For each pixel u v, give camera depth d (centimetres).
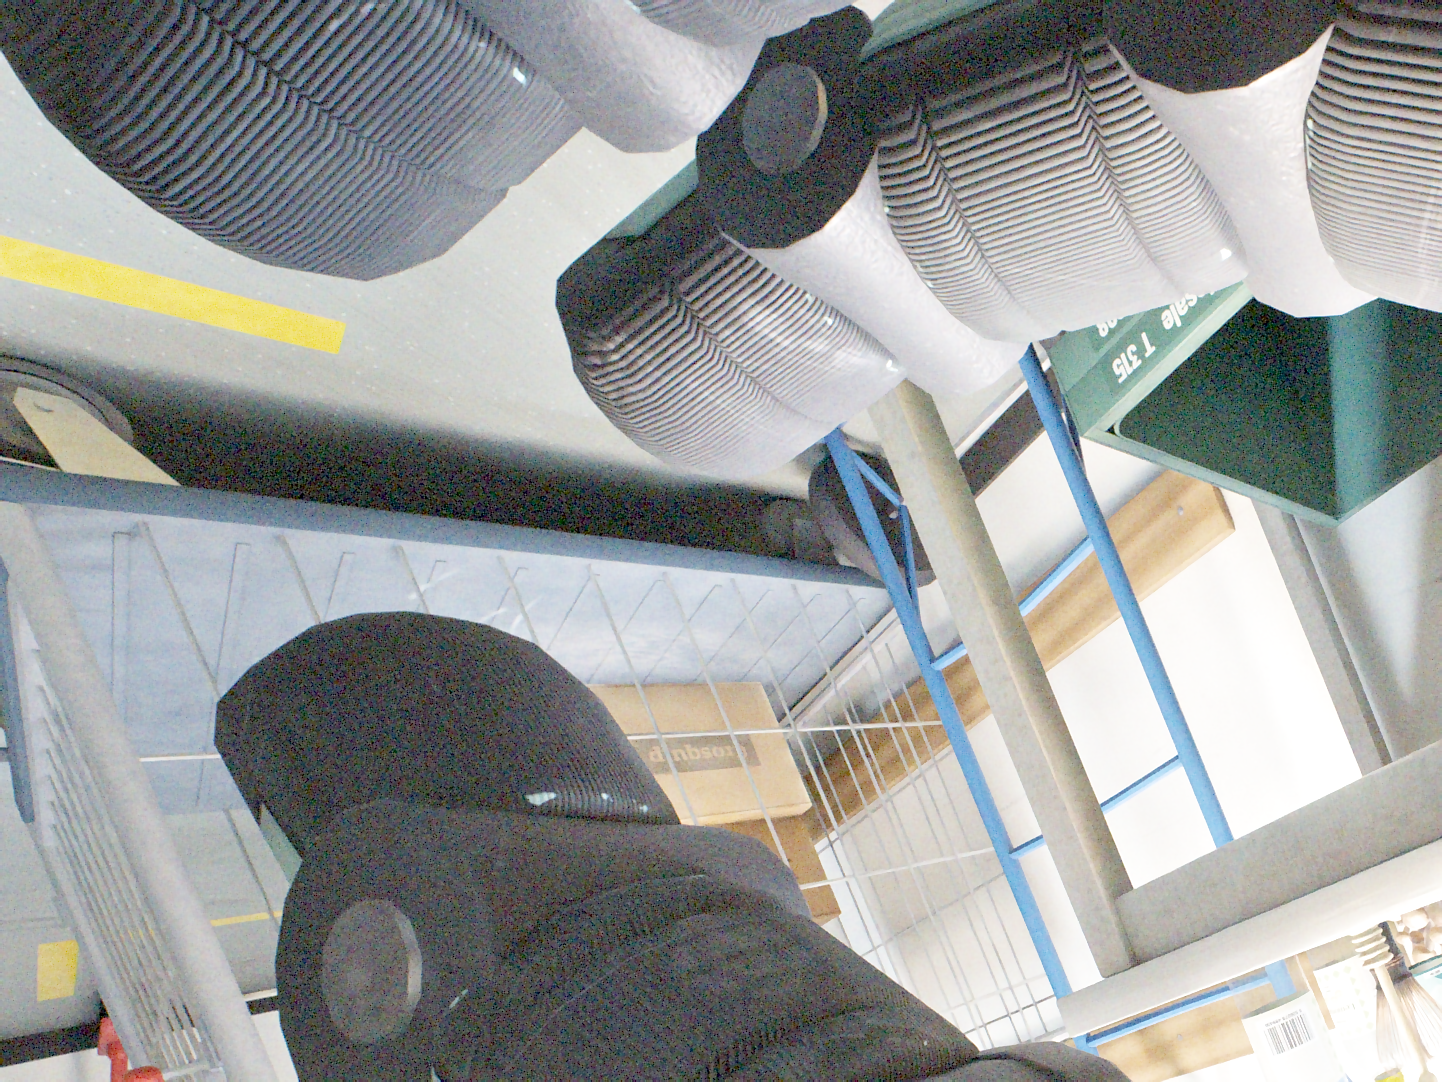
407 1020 5.7
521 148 5.9
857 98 6.7
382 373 86.2
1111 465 121.6
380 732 6.3
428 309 82.2
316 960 6.0
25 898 147.4
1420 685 106.6
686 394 8.0
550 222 79.1
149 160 5.3
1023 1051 6.7
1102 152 6.5
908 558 119.6
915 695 148.6
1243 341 84.1
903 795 159.2
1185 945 53.9
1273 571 113.0
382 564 86.8
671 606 111.9
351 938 5.8
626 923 5.9
